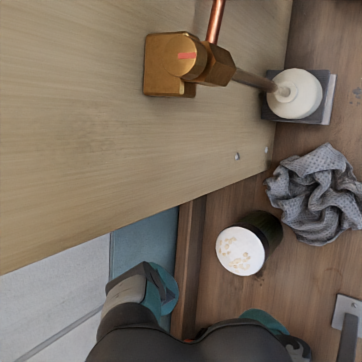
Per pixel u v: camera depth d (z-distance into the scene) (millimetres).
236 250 451
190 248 585
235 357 103
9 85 143
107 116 198
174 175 278
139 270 160
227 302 618
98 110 191
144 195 246
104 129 198
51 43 157
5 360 329
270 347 107
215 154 343
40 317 358
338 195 452
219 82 203
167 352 106
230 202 585
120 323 120
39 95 157
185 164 291
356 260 489
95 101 188
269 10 406
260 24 388
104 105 194
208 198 608
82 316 416
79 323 414
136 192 236
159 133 248
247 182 562
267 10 400
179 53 172
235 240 453
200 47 172
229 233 464
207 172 333
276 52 459
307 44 482
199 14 268
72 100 174
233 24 325
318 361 541
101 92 191
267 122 480
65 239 186
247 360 102
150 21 217
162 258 565
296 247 534
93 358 109
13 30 141
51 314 371
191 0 254
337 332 518
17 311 332
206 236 622
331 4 459
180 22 247
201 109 299
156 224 530
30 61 150
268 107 440
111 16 187
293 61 496
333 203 449
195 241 598
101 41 184
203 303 648
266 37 413
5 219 153
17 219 158
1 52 138
